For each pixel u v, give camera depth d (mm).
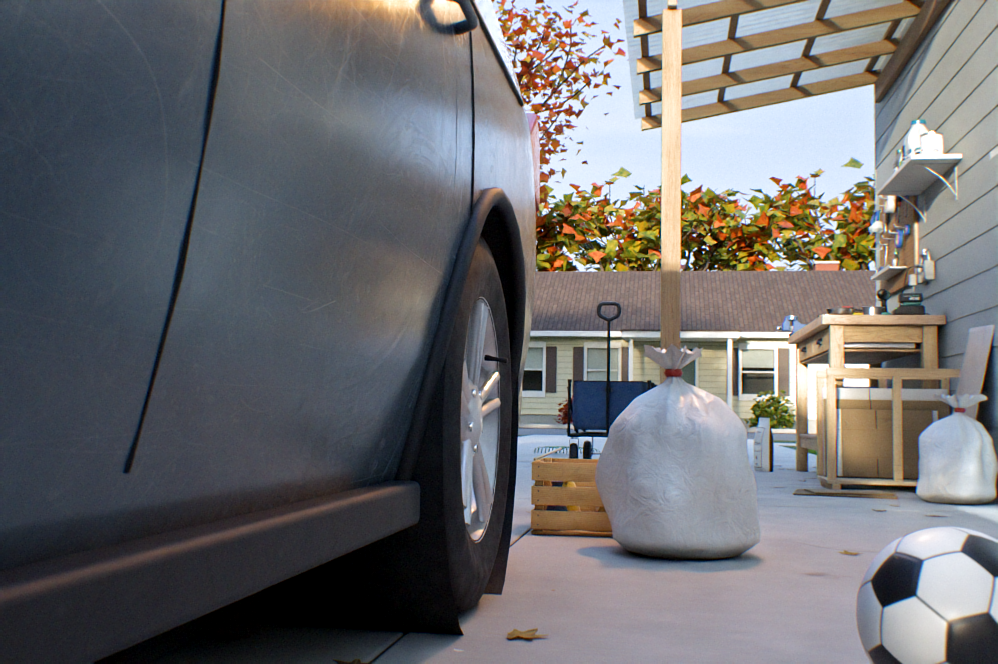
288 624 1696
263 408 928
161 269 696
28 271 557
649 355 2740
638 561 2534
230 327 820
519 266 2112
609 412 6321
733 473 2528
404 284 1296
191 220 721
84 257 605
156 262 688
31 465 604
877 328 5662
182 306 735
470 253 1583
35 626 570
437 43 1405
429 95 1350
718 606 1950
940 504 4452
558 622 1772
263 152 825
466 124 1602
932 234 5889
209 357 797
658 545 2512
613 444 2710
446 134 1454
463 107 1581
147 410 721
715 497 2529
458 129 1540
